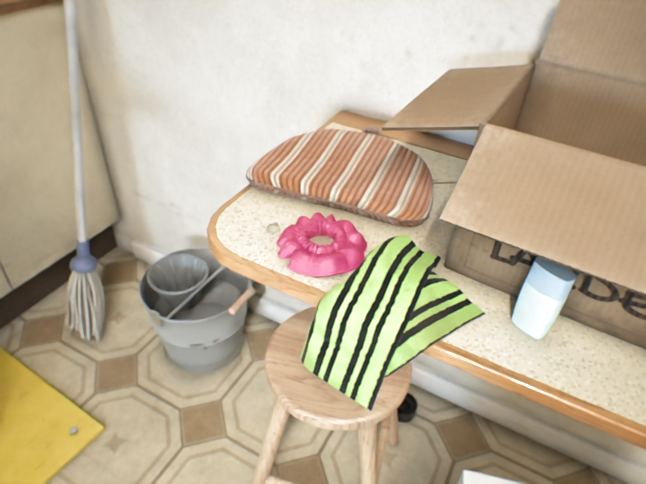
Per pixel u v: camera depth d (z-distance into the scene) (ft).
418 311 1.927
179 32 3.731
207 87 3.892
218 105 3.938
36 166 4.386
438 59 2.919
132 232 5.577
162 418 4.201
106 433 4.072
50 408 4.177
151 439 4.051
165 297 4.328
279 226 2.365
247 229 2.336
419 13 2.830
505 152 1.679
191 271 4.647
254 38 3.445
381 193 2.428
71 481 3.760
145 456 3.939
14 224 4.384
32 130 4.239
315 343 2.117
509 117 2.186
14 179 4.243
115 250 5.840
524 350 1.852
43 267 4.812
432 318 1.923
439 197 2.622
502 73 2.276
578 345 1.882
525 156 1.656
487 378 1.808
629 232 1.477
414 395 4.502
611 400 1.700
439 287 2.027
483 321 1.955
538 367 1.794
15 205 4.332
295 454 4.014
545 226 1.541
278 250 2.229
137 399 4.329
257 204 2.496
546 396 1.717
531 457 4.096
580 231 1.511
